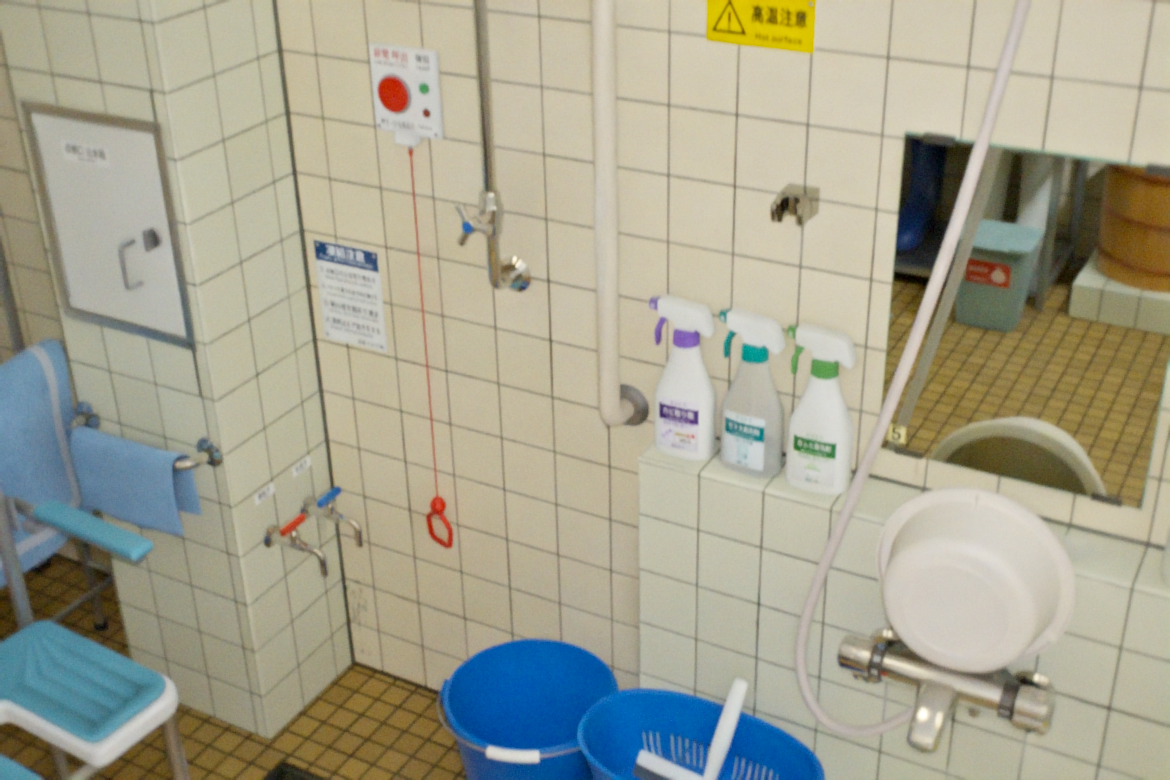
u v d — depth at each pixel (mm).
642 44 1979
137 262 2280
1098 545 1934
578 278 2198
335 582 2744
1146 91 1690
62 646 2264
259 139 2293
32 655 2246
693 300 2115
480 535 2535
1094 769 2003
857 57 1841
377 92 2208
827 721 2119
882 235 1928
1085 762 2006
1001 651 1877
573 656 2486
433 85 2161
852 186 1919
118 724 2108
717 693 2284
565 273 2206
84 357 2452
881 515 2007
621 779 2072
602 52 1926
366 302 2426
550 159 2131
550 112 2097
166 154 2152
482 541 2539
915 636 1932
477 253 2272
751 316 2016
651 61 1984
